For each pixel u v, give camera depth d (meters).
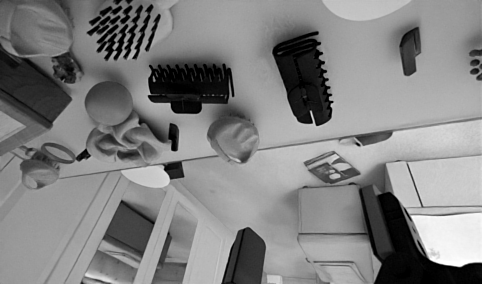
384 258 0.093
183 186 2.211
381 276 0.085
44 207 1.163
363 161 1.566
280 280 4.116
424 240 1.111
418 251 0.088
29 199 1.115
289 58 0.257
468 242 1.064
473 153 1.370
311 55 0.255
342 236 1.525
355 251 1.574
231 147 0.372
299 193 1.835
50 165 0.577
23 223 1.084
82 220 1.313
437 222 1.143
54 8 0.263
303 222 1.685
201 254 2.247
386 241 0.093
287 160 1.684
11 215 1.052
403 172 1.382
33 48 0.292
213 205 2.425
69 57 0.335
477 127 1.235
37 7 0.253
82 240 1.297
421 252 0.090
